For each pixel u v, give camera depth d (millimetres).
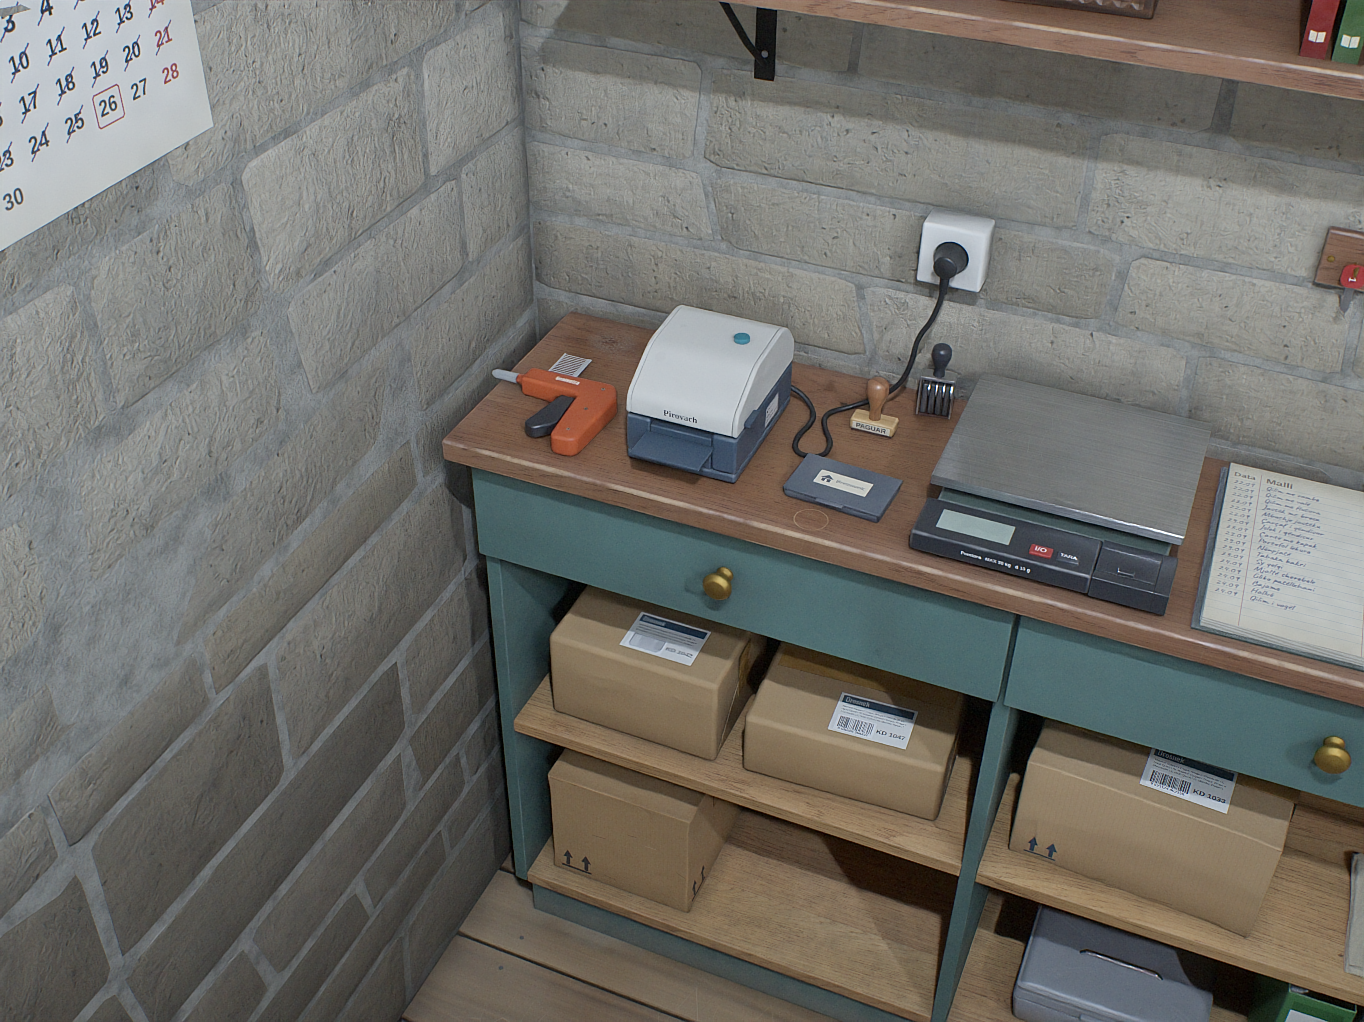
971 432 1597
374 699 1789
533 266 1898
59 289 1137
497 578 1841
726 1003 2122
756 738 1873
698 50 1635
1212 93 1437
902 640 1605
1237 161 1465
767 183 1695
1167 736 1532
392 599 1767
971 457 1560
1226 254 1523
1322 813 1866
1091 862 1763
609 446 1668
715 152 1698
